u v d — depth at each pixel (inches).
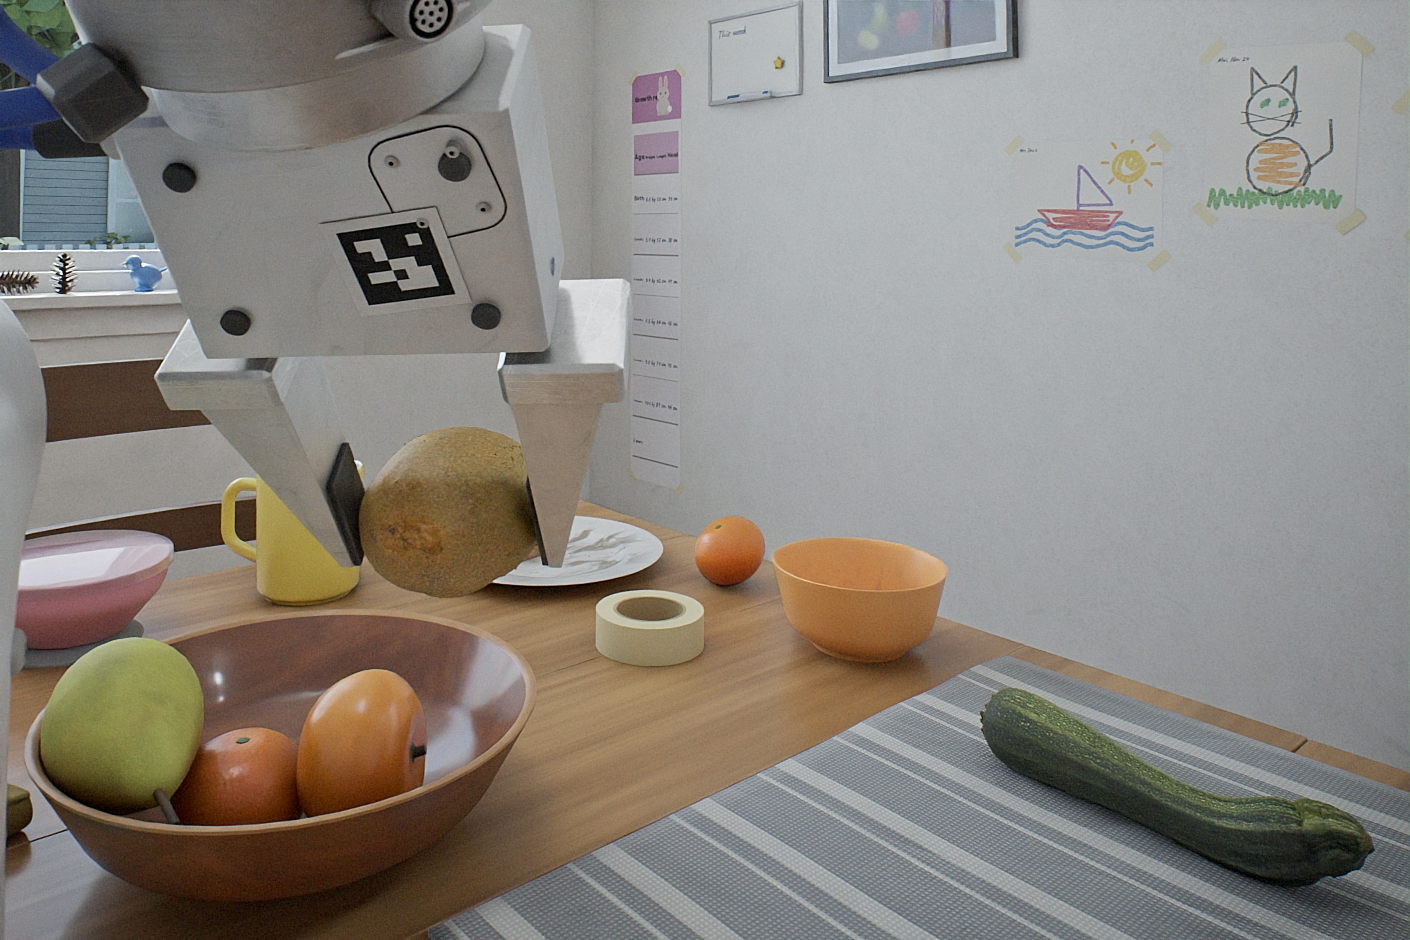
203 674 22.42
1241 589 65.92
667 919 16.83
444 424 105.95
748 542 32.63
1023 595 77.15
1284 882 17.56
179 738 16.95
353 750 17.48
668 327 108.20
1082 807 20.25
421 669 23.07
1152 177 71.09
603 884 17.72
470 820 19.86
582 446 9.51
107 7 6.24
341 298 8.37
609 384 8.79
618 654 27.25
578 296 9.48
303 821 15.51
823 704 24.82
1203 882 17.92
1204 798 18.76
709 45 104.46
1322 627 62.46
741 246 100.66
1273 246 65.26
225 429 9.68
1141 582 70.67
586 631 29.31
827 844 18.92
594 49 119.72
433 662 23.04
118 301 85.28
